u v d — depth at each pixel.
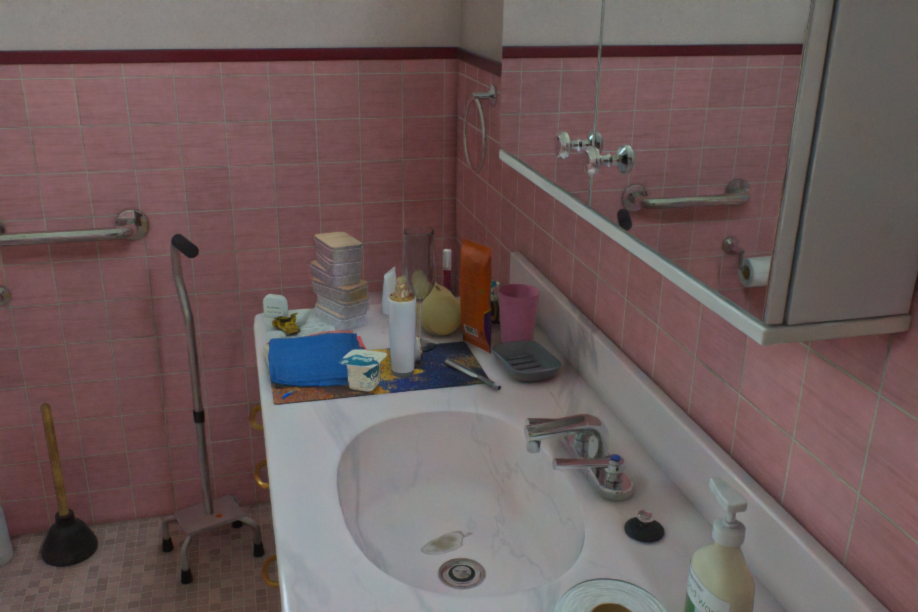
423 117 2.226
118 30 1.988
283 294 2.300
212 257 2.218
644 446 1.266
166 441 2.364
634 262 1.304
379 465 1.343
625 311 1.348
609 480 1.153
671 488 1.170
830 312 0.743
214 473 2.434
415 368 1.496
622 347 1.369
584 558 1.031
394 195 2.280
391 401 1.389
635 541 1.062
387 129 2.214
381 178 2.255
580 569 1.012
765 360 0.994
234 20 2.041
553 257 1.638
